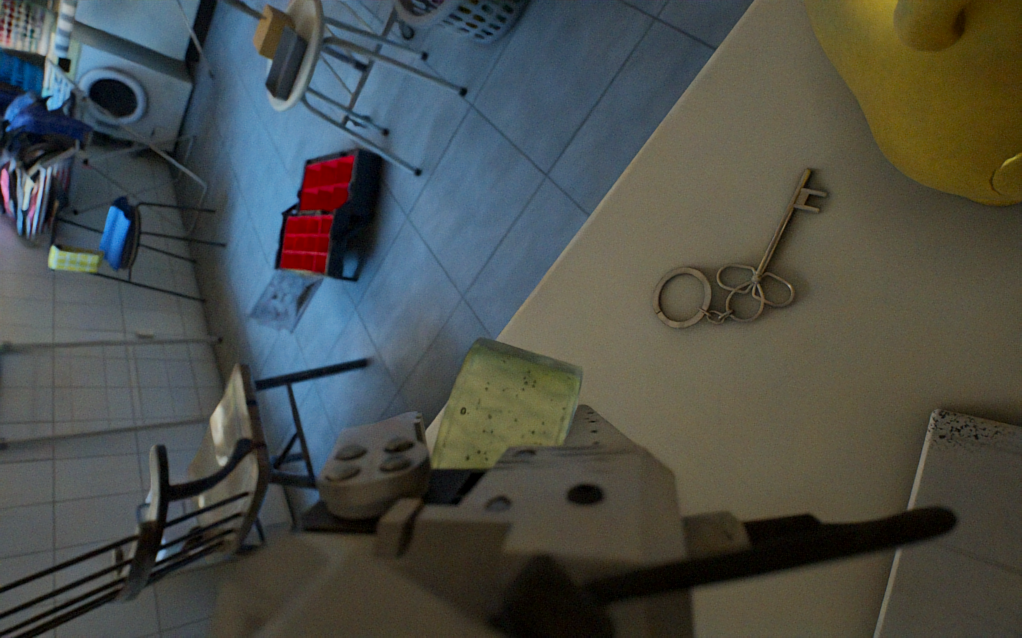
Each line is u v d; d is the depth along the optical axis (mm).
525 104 1340
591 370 277
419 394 1560
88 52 3339
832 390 198
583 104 1205
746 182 227
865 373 190
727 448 224
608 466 89
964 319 172
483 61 1472
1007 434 156
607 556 64
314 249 1919
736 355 224
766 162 221
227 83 3214
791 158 214
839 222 200
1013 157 128
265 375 2399
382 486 88
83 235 3061
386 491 89
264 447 1357
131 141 3988
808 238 208
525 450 103
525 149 1328
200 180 3274
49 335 2449
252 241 2658
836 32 140
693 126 246
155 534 1123
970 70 115
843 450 193
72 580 1794
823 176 205
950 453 165
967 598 159
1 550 1744
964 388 170
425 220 1608
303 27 1286
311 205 2085
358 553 52
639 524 70
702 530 89
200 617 1928
